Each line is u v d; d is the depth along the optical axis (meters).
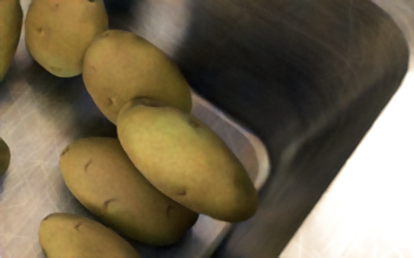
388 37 0.356
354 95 0.390
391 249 0.309
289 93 0.448
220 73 0.481
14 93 0.515
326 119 0.420
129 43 0.421
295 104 0.450
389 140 0.325
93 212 0.452
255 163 0.498
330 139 0.398
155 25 0.490
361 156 0.322
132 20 0.504
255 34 0.428
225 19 0.436
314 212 0.312
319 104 0.427
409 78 0.336
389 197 0.317
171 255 0.474
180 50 0.492
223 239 0.475
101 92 0.444
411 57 0.340
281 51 0.424
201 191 0.395
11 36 0.480
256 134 0.502
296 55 0.418
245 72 0.462
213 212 0.403
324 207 0.313
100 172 0.438
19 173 0.493
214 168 0.392
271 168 0.492
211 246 0.476
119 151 0.446
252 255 0.358
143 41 0.427
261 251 0.346
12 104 0.512
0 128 0.505
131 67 0.423
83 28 0.429
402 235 0.311
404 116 0.329
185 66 0.503
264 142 0.499
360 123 0.356
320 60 0.407
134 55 0.421
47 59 0.471
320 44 0.398
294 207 0.352
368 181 0.317
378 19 0.356
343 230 0.309
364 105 0.374
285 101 0.456
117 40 0.420
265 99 0.469
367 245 0.309
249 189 0.401
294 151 0.458
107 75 0.430
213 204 0.397
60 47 0.450
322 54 0.403
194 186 0.394
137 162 0.407
